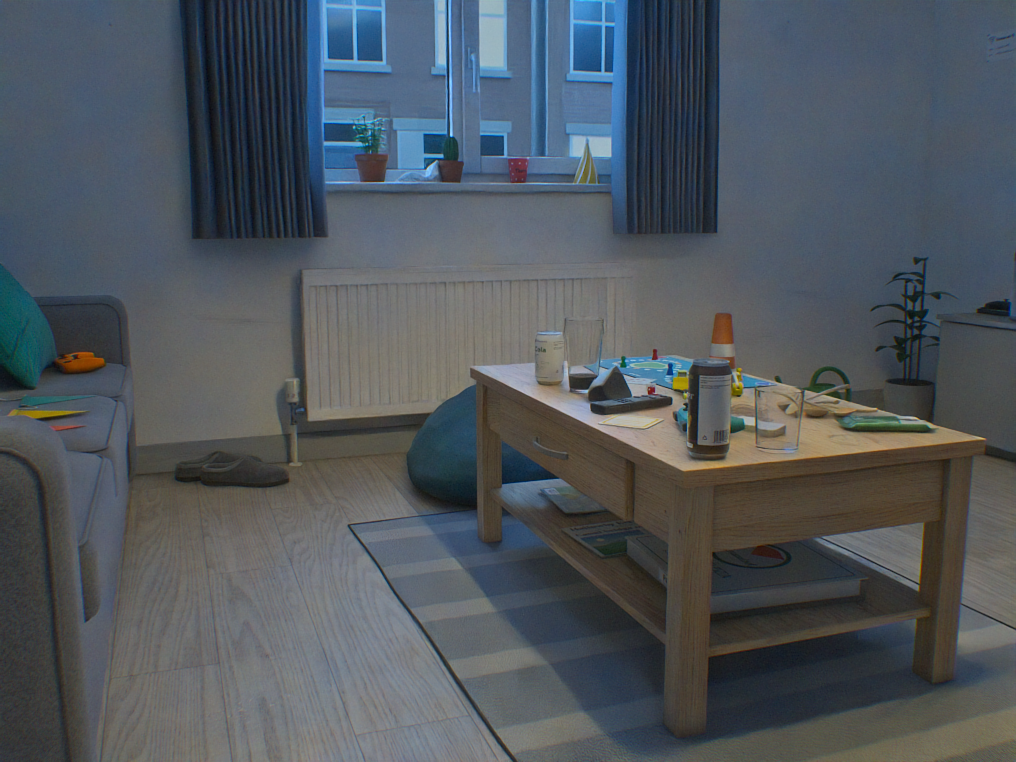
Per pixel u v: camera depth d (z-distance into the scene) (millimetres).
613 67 3361
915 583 2139
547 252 3461
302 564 2290
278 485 2967
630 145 3392
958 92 3771
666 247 3615
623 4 3292
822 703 1609
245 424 3200
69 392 2103
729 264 3716
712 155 3482
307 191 3027
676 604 1484
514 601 2053
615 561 1896
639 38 3317
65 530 994
